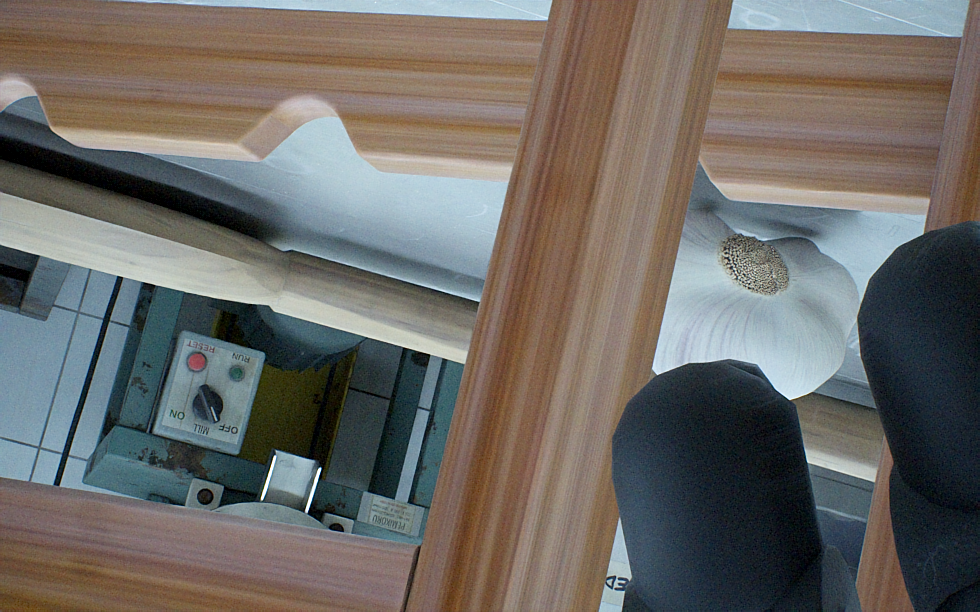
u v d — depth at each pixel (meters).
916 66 0.466
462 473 0.276
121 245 0.802
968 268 0.169
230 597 0.284
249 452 3.235
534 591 0.273
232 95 0.537
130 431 2.863
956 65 0.462
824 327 0.673
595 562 0.287
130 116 0.548
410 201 0.769
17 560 0.299
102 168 0.820
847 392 0.885
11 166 0.808
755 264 0.676
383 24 0.525
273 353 3.124
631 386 0.292
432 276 0.860
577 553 0.283
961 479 0.170
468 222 0.777
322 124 0.709
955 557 0.171
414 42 0.520
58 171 0.839
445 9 0.589
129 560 0.292
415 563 0.276
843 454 0.878
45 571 0.297
